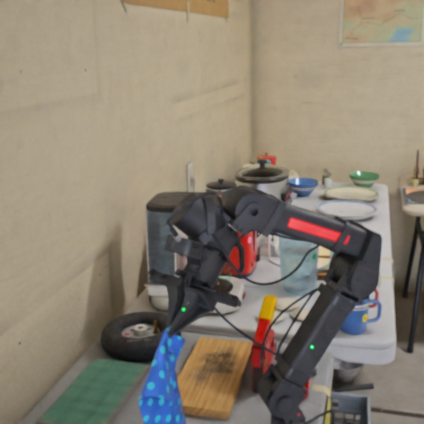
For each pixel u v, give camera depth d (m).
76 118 1.515
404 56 3.345
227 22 2.947
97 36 1.603
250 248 1.952
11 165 1.254
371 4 3.318
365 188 2.995
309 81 3.514
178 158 2.322
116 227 1.790
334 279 1.123
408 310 3.433
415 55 3.329
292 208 1.015
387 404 2.551
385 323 1.633
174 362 0.958
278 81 3.560
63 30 1.430
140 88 1.913
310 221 1.026
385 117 3.455
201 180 2.650
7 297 1.265
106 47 1.659
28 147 1.312
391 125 3.458
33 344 1.375
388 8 3.299
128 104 1.827
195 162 2.546
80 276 1.582
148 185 2.027
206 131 2.686
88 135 1.583
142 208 1.985
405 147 3.469
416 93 3.379
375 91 3.433
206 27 2.598
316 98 3.528
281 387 1.089
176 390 0.976
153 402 0.932
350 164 3.576
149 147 2.017
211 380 1.336
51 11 1.373
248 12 3.398
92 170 1.617
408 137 3.451
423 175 3.179
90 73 1.575
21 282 1.314
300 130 3.601
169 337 0.942
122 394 1.288
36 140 1.341
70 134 1.489
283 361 1.113
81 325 1.603
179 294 0.963
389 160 3.511
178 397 0.984
